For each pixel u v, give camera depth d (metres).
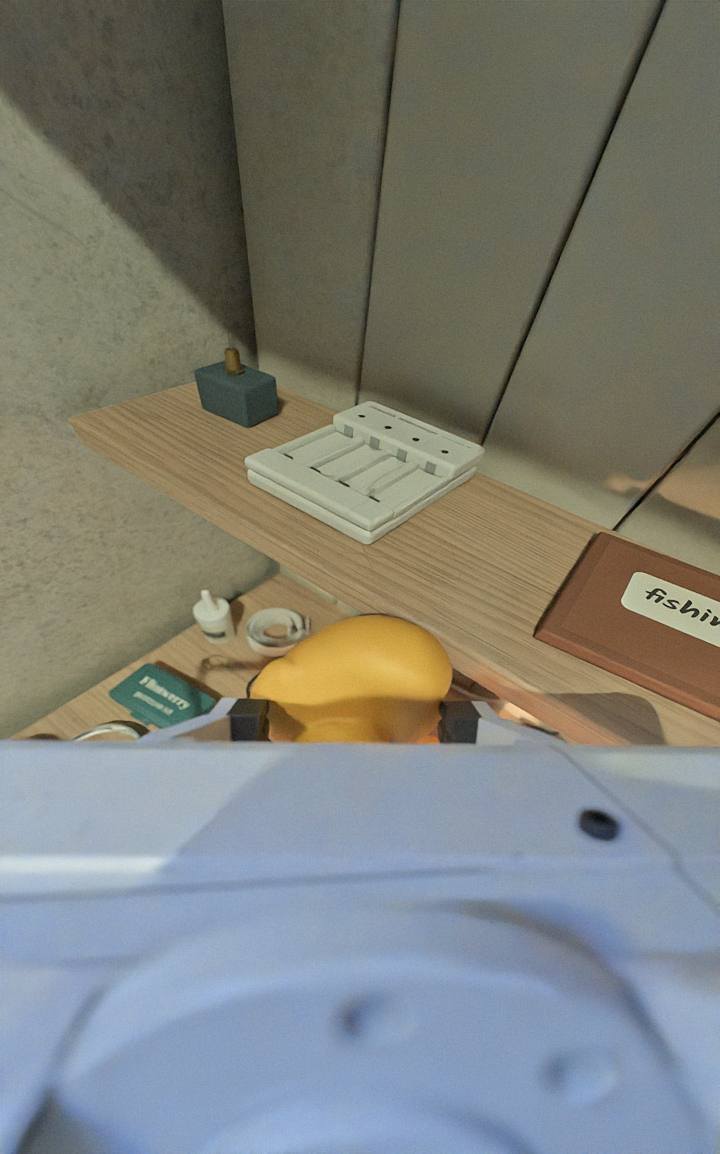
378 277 0.243
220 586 0.542
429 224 0.212
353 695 0.137
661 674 0.173
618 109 0.157
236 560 0.531
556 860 0.065
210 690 0.473
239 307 0.321
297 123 0.215
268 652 0.498
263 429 0.282
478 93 0.172
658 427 0.213
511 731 0.124
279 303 0.294
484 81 0.168
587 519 0.269
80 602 0.396
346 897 0.060
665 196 0.161
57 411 0.278
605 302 0.192
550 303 0.205
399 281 0.238
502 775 0.087
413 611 0.193
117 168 0.224
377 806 0.076
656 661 0.177
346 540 0.220
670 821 0.074
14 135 0.193
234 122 0.233
